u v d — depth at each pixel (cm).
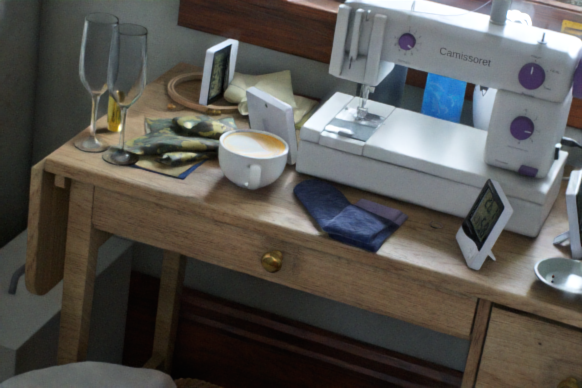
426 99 248.8
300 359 293.0
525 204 225.9
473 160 231.3
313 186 232.4
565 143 232.1
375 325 286.5
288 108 234.8
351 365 289.4
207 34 275.8
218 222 228.3
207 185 230.2
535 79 220.7
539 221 226.4
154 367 291.5
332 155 234.2
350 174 234.3
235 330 295.7
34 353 259.6
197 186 229.4
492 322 218.0
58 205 241.9
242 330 295.4
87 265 240.8
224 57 259.4
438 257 218.9
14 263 277.9
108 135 241.9
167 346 294.4
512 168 228.4
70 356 248.8
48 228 240.6
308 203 226.9
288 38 268.4
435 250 220.8
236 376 299.9
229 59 259.9
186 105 256.9
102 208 234.8
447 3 260.6
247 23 270.1
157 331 293.8
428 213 231.8
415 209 232.5
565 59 219.9
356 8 228.2
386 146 231.7
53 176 237.1
